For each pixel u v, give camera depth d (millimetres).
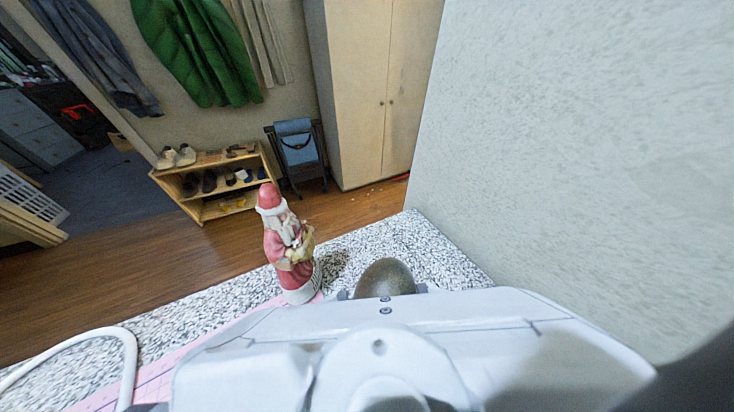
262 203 127
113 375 162
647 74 96
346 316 106
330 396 67
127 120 1175
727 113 82
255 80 1217
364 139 1522
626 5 95
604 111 112
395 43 1183
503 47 146
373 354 67
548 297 175
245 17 1082
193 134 1367
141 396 150
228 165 1605
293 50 1336
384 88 1333
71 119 2536
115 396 150
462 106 193
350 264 244
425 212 309
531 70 136
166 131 1290
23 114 2142
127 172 2243
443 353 66
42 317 1006
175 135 1325
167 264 1249
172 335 185
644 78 97
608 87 108
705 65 83
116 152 2714
